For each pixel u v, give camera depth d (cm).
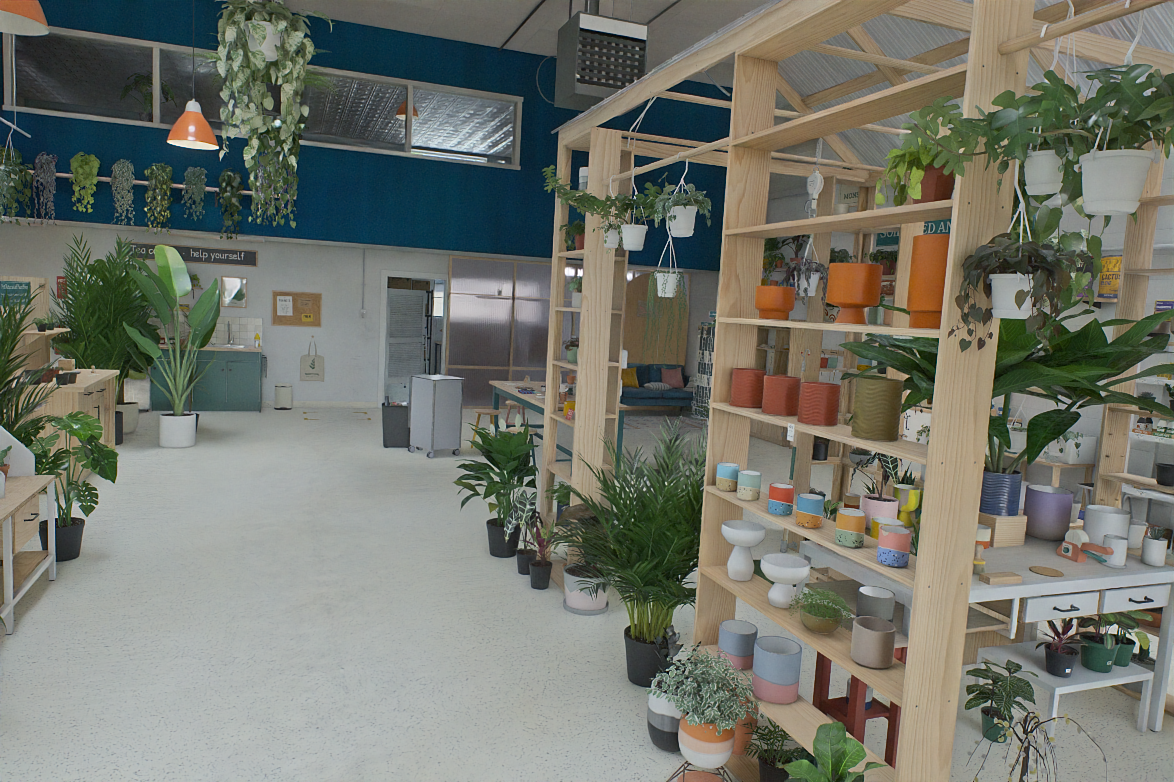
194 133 865.1
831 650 254.8
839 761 231.7
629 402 1294.5
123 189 965.0
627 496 350.0
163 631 403.8
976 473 220.1
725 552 334.5
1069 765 325.4
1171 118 156.0
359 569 510.7
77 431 480.5
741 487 304.6
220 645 391.6
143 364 854.9
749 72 312.1
